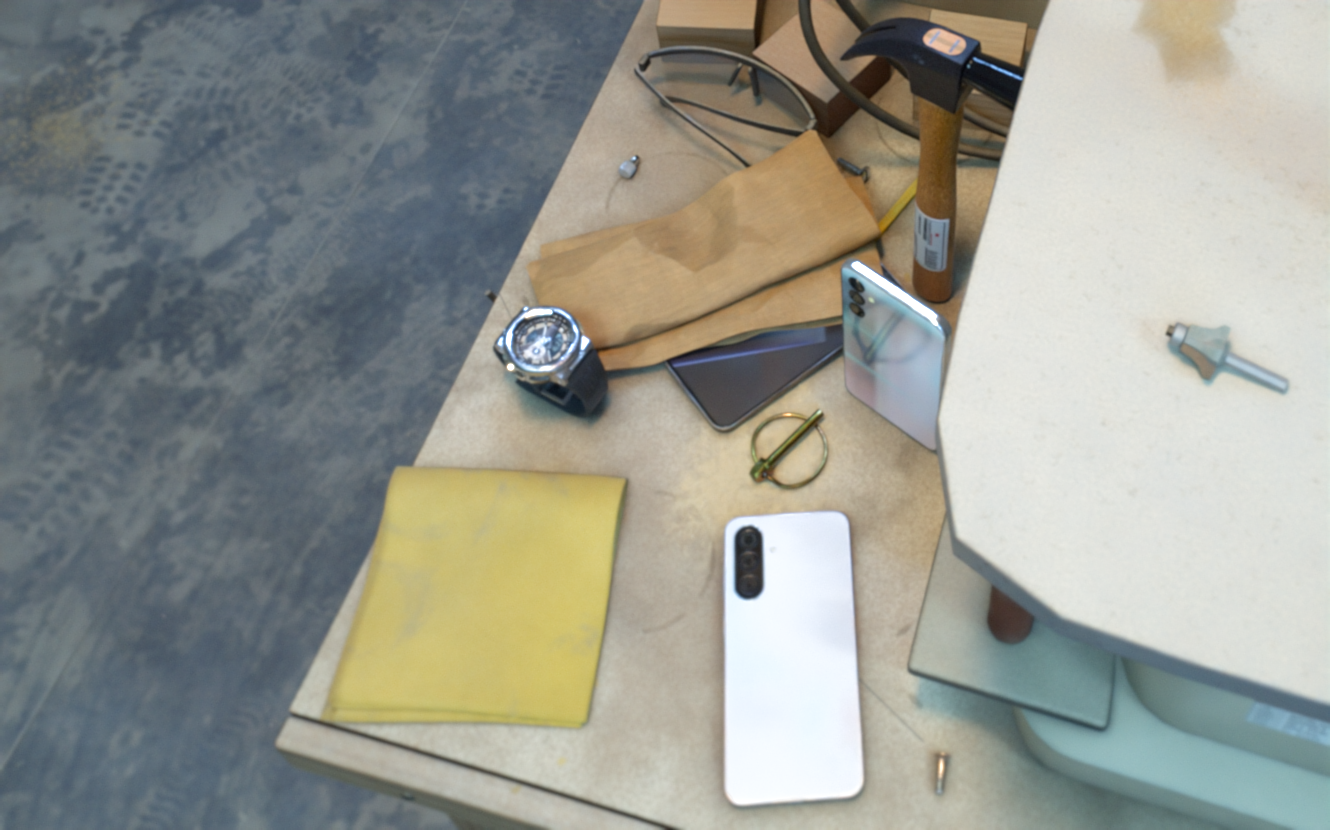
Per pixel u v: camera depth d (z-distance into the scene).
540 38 2.371
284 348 2.048
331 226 2.164
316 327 2.066
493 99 2.299
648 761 0.911
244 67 2.342
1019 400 0.682
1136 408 0.679
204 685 1.788
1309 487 0.657
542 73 2.328
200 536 1.894
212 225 2.168
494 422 1.043
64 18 2.405
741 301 1.077
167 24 2.395
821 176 1.117
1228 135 0.770
